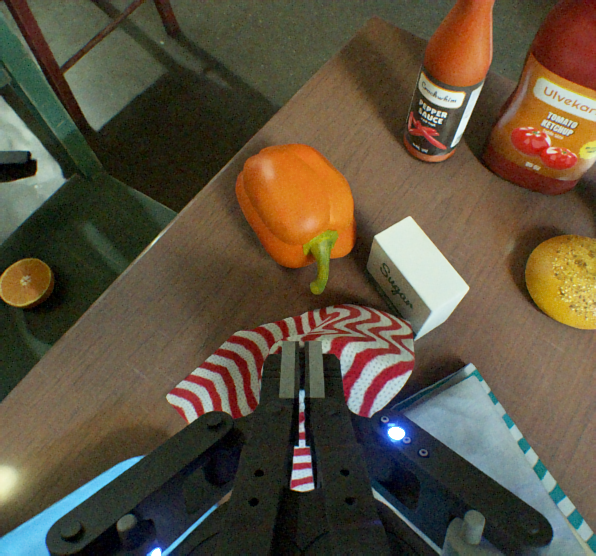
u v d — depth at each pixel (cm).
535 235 38.7
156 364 33.7
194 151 134.9
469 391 31.1
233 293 36.1
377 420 15.3
